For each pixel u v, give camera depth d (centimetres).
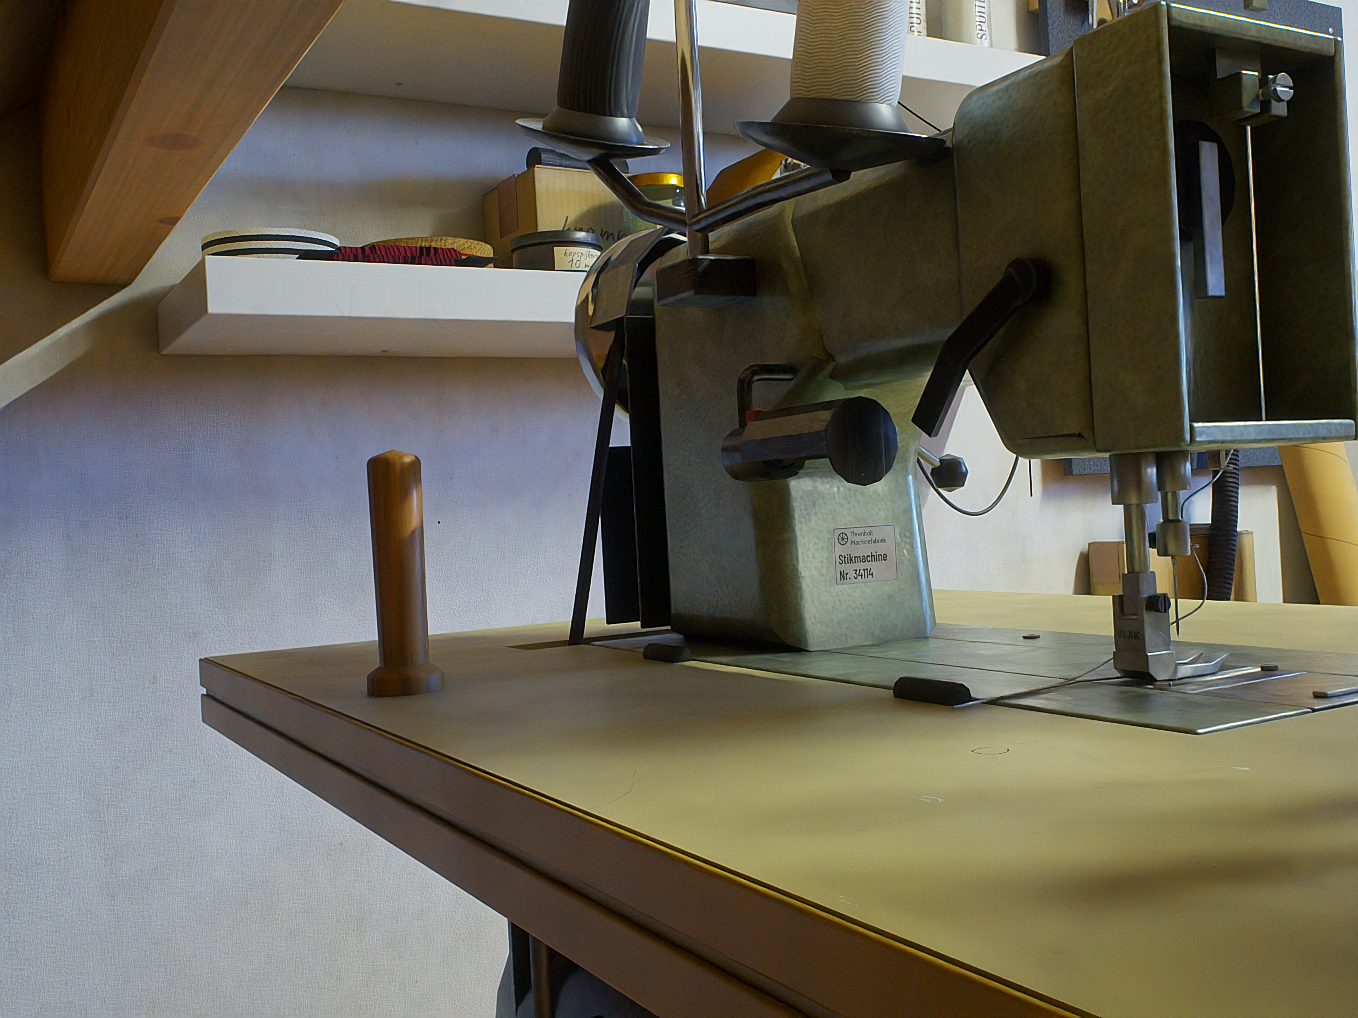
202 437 136.8
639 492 75.4
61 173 112.1
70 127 104.1
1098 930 22.3
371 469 58.0
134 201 100.5
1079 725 41.4
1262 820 28.8
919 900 24.4
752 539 65.9
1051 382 48.4
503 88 146.6
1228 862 25.8
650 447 75.8
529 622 154.4
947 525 186.3
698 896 27.9
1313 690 45.1
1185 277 49.3
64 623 129.9
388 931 145.1
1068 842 27.9
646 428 75.7
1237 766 34.3
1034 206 48.7
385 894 145.1
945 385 51.2
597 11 67.8
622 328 78.5
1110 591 194.5
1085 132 46.4
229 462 138.1
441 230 150.3
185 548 135.7
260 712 65.4
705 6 137.0
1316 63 48.8
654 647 65.8
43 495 129.3
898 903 24.3
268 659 76.5
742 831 30.3
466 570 150.7
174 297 125.2
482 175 153.0
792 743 41.0
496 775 38.6
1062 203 47.5
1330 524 178.7
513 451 154.0
